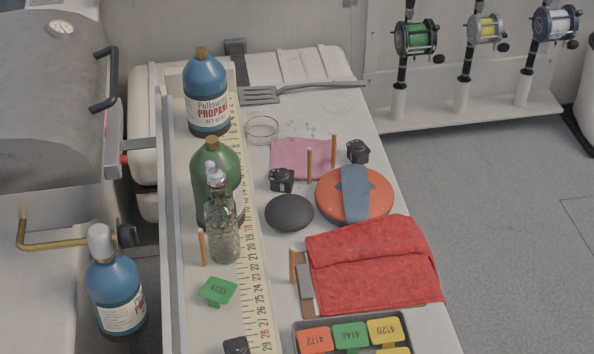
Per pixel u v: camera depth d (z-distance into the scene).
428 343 1.245
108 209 2.106
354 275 1.347
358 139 1.597
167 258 1.361
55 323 1.312
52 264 1.416
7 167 1.197
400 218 1.436
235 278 1.334
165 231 1.408
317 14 2.565
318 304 1.299
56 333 1.296
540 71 2.884
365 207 1.417
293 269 1.315
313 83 1.777
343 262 1.371
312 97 1.770
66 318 1.321
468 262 2.414
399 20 2.637
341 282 1.335
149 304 2.307
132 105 2.334
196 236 1.413
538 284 2.342
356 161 1.569
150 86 2.383
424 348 1.238
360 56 2.717
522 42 2.795
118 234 1.243
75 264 1.421
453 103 2.831
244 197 1.490
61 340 1.285
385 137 2.899
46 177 1.218
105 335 1.376
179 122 1.677
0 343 1.283
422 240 1.404
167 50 2.566
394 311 1.261
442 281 2.357
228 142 1.621
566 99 3.033
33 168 1.205
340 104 1.748
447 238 2.495
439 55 2.562
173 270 1.374
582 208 2.590
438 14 2.647
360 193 1.432
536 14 2.525
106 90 1.470
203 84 1.531
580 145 2.844
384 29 2.653
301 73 2.435
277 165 1.582
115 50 1.408
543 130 2.916
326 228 1.448
